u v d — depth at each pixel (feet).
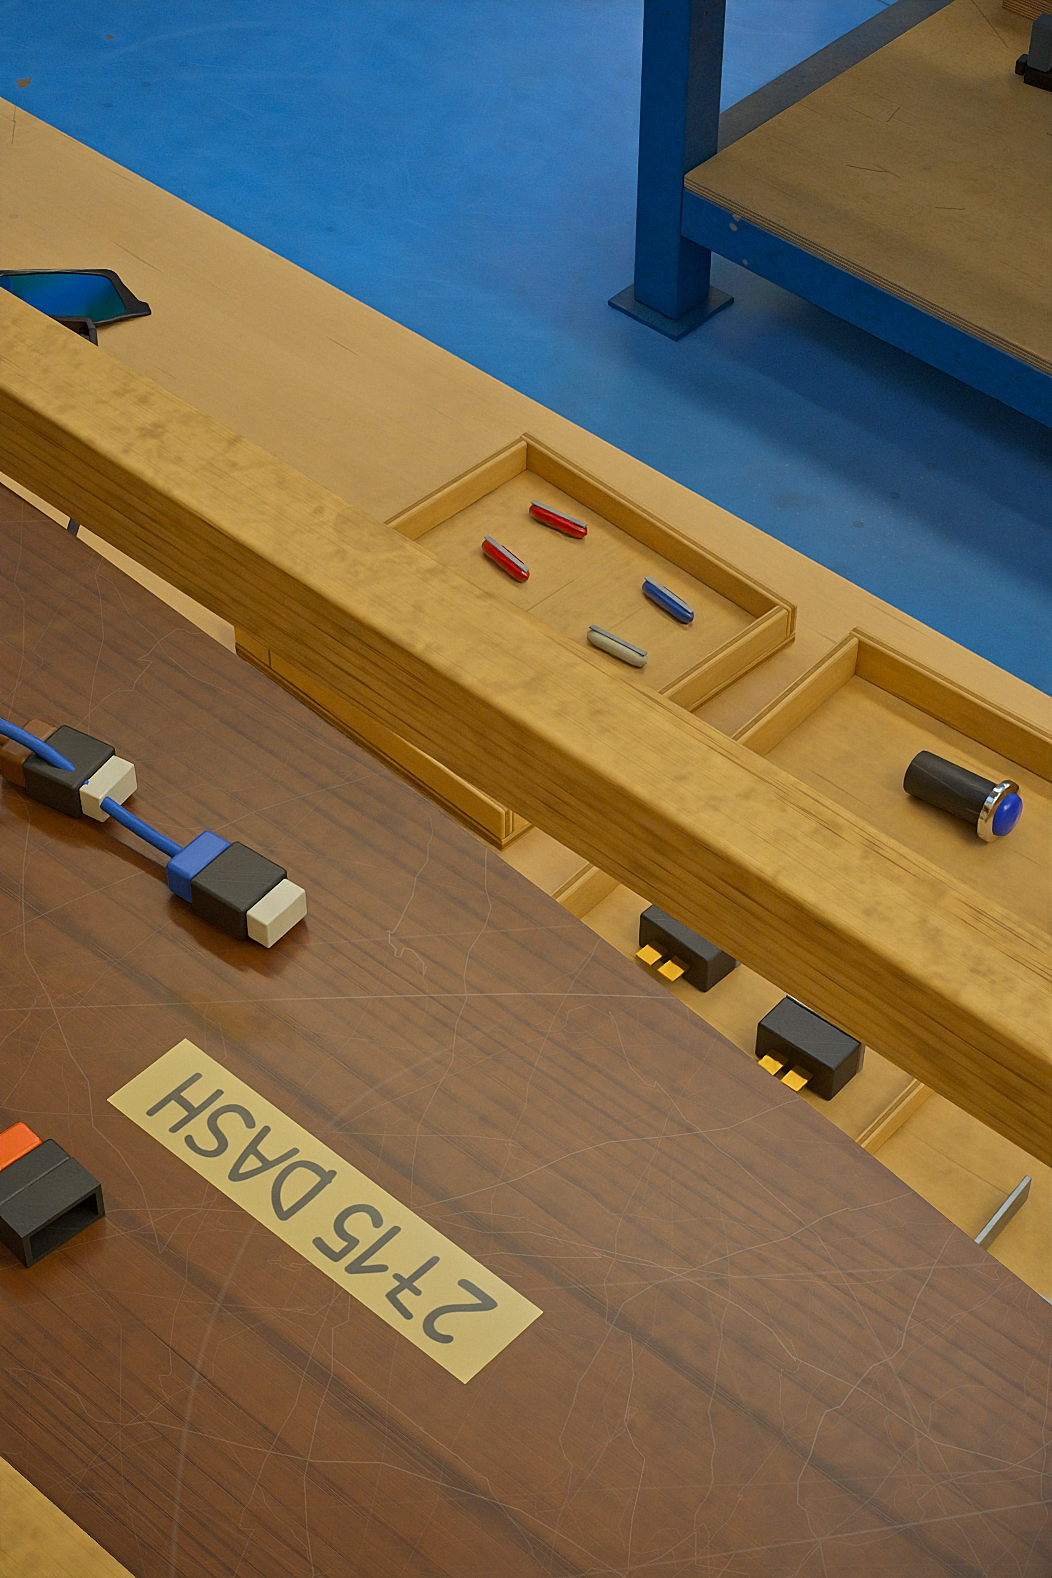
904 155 8.292
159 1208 1.923
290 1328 1.859
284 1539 1.755
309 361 3.690
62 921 2.096
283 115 9.361
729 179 8.205
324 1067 2.005
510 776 2.193
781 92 8.584
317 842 2.151
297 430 3.595
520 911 2.105
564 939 2.086
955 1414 1.817
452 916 2.101
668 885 2.125
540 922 2.097
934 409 8.336
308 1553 1.749
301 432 3.592
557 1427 1.810
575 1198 1.930
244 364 3.685
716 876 2.076
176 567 2.371
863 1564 1.745
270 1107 1.980
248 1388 1.828
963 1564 1.745
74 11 9.794
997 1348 1.850
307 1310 1.869
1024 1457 1.795
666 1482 1.783
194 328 3.736
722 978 2.963
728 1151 1.957
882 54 8.658
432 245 8.874
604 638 3.288
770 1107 1.983
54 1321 1.862
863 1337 1.856
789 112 8.441
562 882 3.080
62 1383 1.830
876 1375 1.836
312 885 2.121
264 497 2.314
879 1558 1.747
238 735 2.227
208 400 3.635
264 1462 1.792
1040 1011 1.953
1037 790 3.152
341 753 2.214
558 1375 1.836
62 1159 1.907
